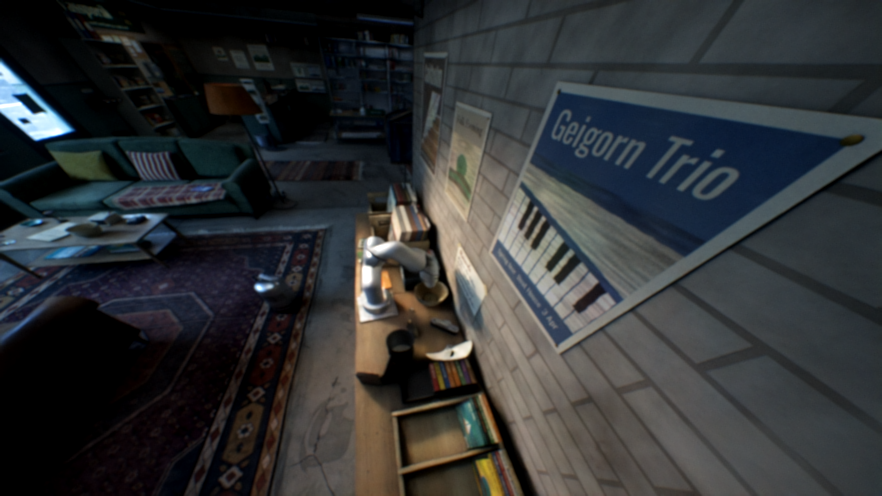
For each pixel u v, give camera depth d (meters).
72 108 3.608
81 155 2.550
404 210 1.459
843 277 0.172
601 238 0.352
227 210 2.765
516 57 0.489
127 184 2.700
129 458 1.172
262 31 6.076
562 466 0.523
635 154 0.291
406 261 0.914
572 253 0.409
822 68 0.169
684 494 0.293
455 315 1.223
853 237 0.166
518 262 0.577
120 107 4.223
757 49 0.195
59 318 1.184
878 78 0.151
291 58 6.568
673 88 0.251
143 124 4.467
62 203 2.334
